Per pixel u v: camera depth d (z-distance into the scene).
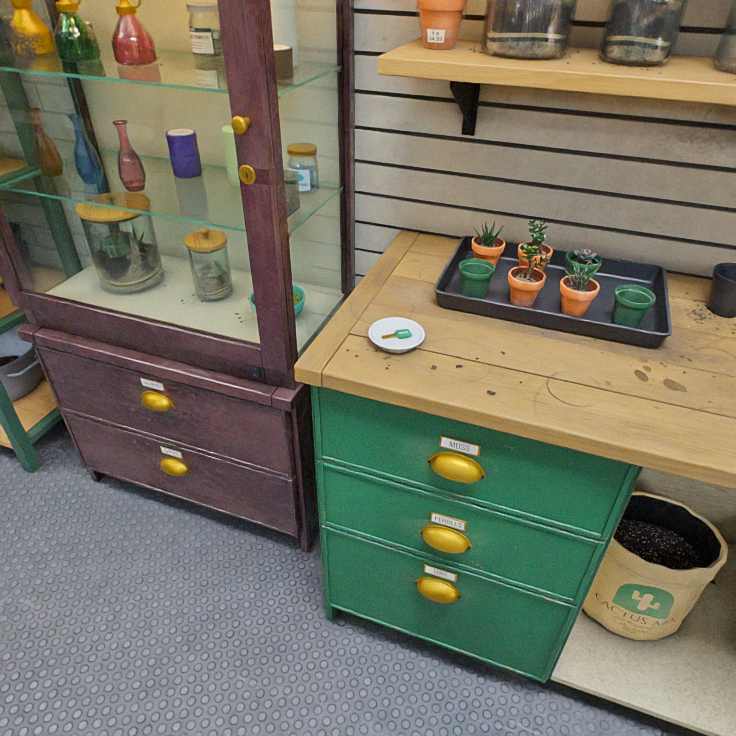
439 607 1.262
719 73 0.877
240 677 1.395
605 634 1.374
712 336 1.046
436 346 1.008
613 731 1.312
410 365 0.962
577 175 1.198
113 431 1.632
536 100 1.145
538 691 1.380
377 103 1.257
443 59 0.942
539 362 0.974
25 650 1.440
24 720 1.313
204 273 1.470
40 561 1.644
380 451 1.040
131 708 1.336
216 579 1.606
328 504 1.188
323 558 1.351
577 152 1.181
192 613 1.525
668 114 1.081
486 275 1.086
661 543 1.324
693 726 1.218
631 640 1.364
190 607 1.538
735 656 1.337
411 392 0.906
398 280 1.200
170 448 1.580
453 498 1.045
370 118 1.281
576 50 1.039
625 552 1.214
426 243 1.346
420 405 0.910
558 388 0.919
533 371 0.953
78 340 1.458
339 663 1.426
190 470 1.607
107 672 1.400
